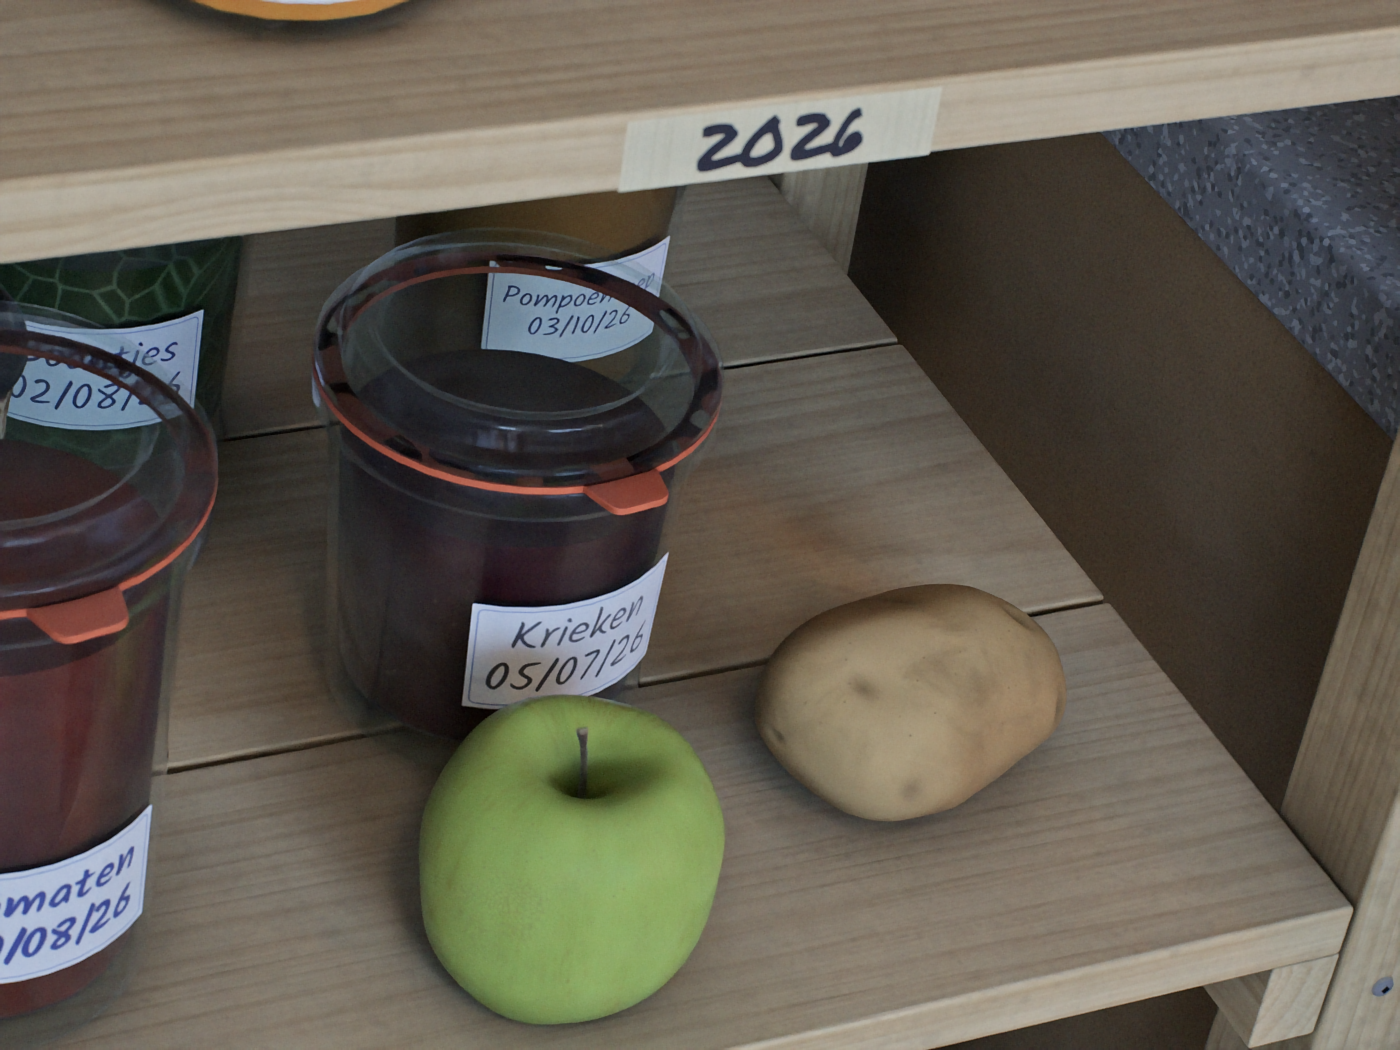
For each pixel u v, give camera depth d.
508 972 0.843
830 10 0.719
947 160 1.216
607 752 0.857
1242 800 0.970
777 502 1.055
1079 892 0.930
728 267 1.158
